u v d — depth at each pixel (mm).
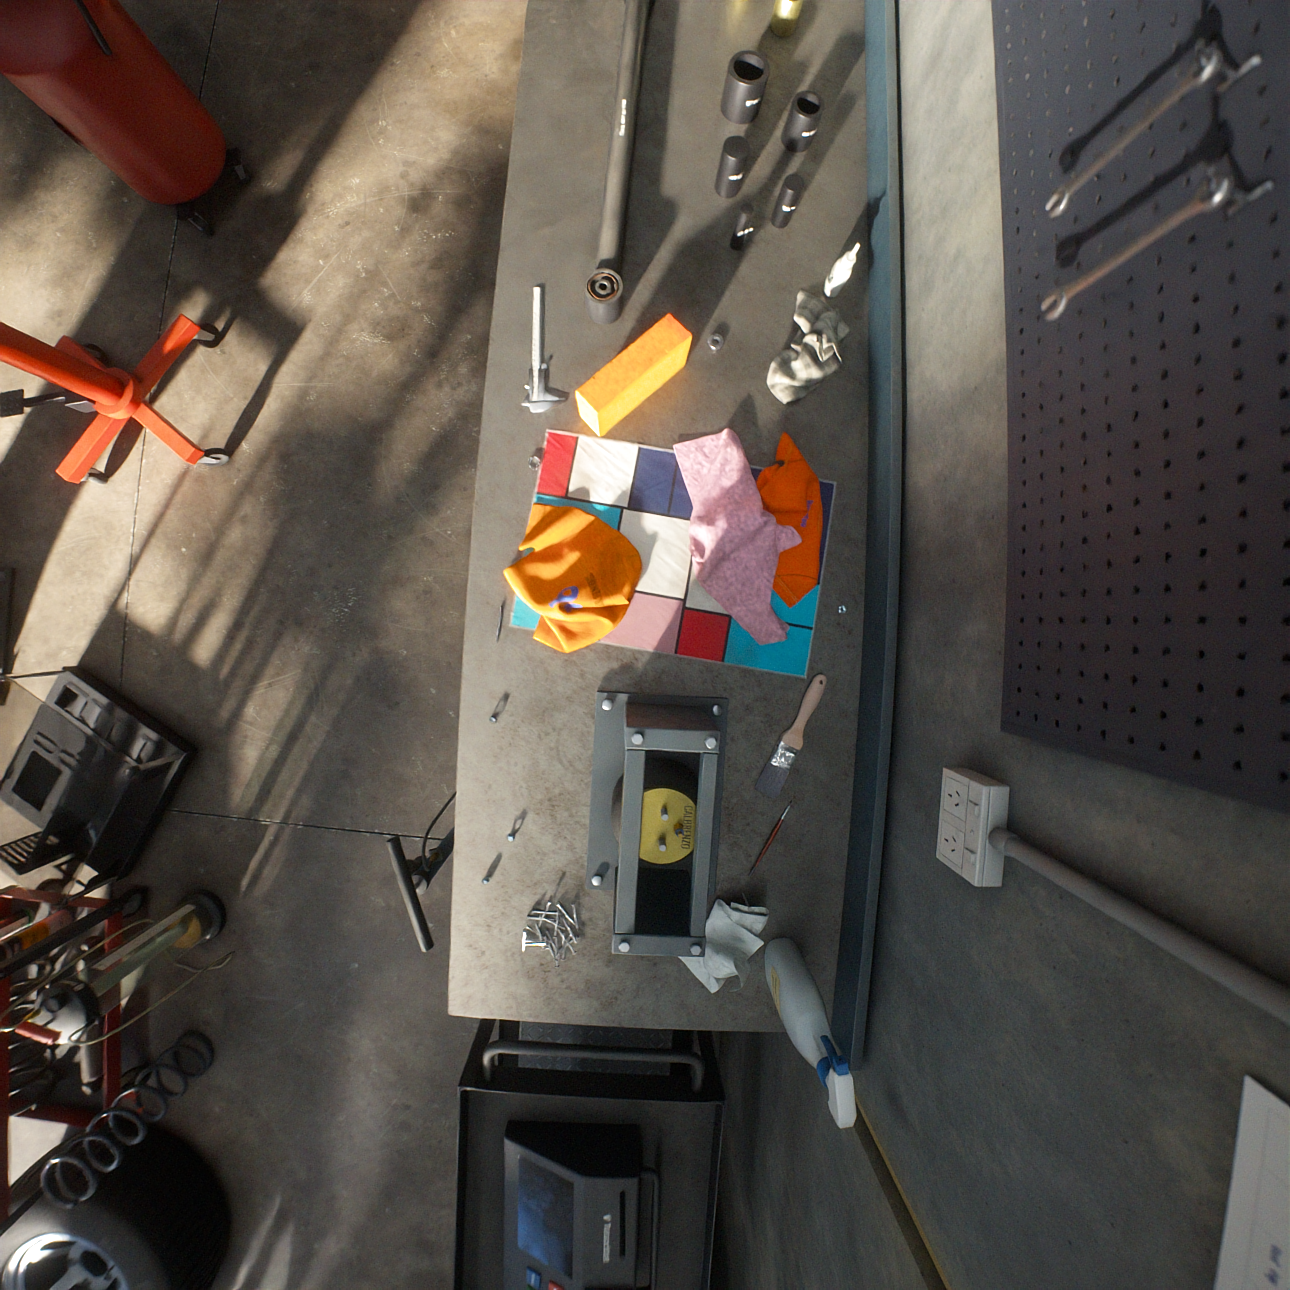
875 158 845
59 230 1786
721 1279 1404
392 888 1709
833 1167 817
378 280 1785
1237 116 309
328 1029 1688
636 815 640
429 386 1772
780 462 859
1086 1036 404
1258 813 302
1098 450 422
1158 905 359
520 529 852
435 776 1724
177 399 1764
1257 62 296
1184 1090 324
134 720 1651
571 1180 812
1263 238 297
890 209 796
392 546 1751
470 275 1788
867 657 826
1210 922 323
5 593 1716
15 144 1798
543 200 874
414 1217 1664
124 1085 1585
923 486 738
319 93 1812
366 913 1704
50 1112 1514
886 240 804
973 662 606
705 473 853
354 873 1709
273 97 1810
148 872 1702
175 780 1671
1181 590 347
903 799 736
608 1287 796
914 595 750
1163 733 353
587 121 880
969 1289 490
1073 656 439
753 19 891
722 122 882
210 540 1747
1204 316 334
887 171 801
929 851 660
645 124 881
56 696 1652
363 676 1734
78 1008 1197
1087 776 434
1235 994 303
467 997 823
